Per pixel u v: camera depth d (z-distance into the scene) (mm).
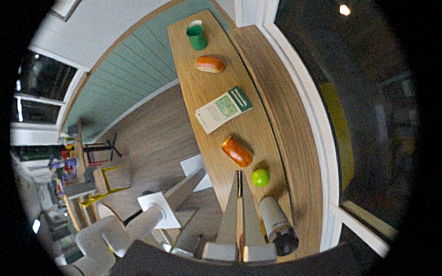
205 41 452
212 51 484
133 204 1515
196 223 1304
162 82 1239
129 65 760
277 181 422
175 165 1365
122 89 993
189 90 497
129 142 1523
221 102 446
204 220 1286
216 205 1264
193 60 499
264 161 435
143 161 1461
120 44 522
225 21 392
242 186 102
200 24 437
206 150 477
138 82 1035
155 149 1423
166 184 1386
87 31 260
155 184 1420
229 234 54
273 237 211
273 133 454
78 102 695
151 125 1443
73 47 263
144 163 1458
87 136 1405
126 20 383
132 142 1509
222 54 475
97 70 581
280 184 419
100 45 419
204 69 470
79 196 1197
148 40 627
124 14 336
